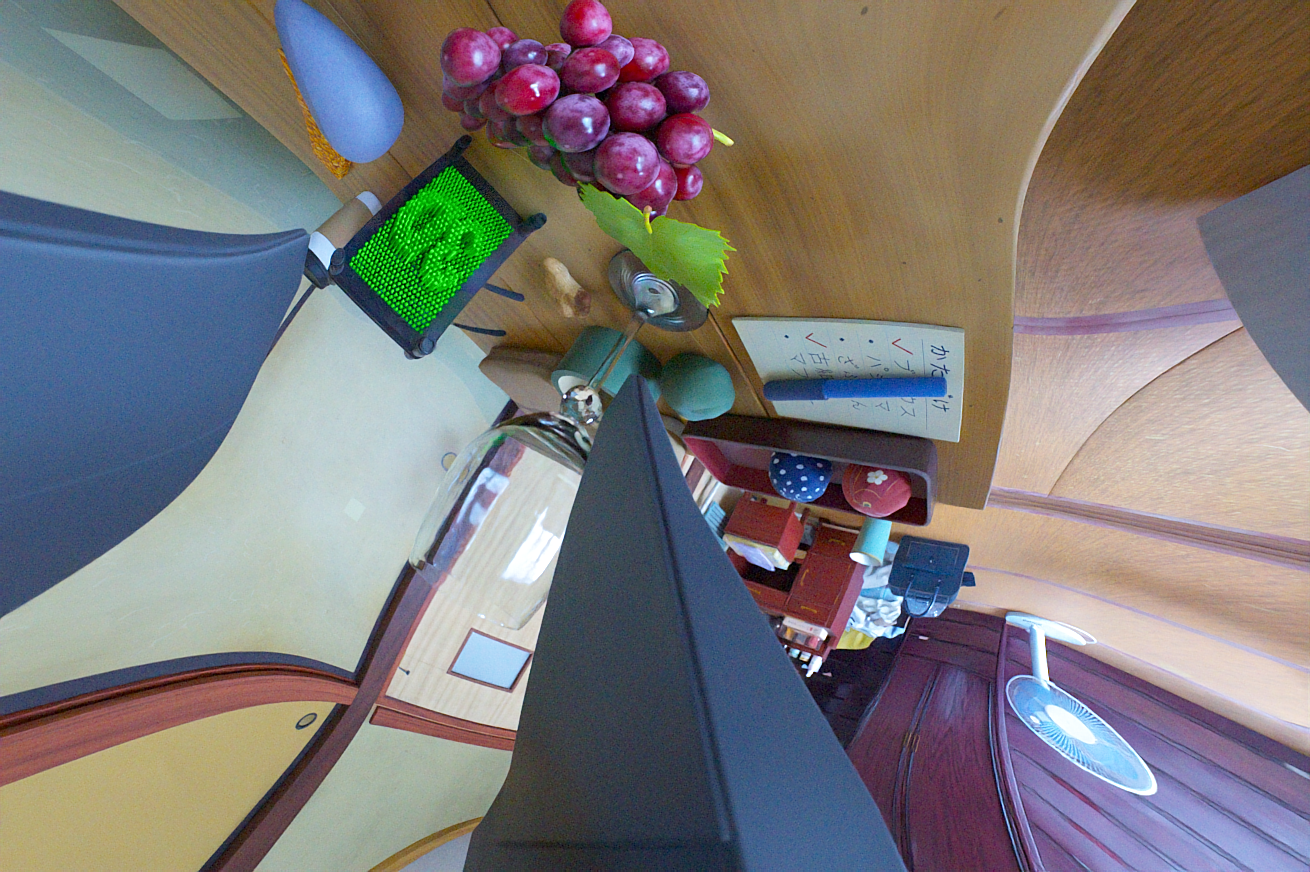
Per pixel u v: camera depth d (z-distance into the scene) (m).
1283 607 1.088
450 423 1.379
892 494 0.294
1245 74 0.436
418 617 1.260
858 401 0.277
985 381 0.197
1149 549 1.079
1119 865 1.833
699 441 0.433
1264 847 1.800
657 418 0.068
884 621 2.627
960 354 0.192
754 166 0.177
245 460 0.845
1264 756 1.865
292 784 0.940
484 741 1.427
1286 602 1.067
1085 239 0.545
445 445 1.373
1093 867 1.844
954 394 0.218
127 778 0.813
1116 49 0.431
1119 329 0.624
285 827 0.953
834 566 2.155
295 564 0.964
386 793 1.125
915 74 0.100
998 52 0.091
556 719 0.053
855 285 0.206
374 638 1.169
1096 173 0.492
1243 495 0.825
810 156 0.157
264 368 0.872
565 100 0.111
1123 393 0.714
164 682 0.791
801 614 2.091
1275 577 1.002
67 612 0.722
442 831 1.287
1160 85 0.442
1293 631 1.161
